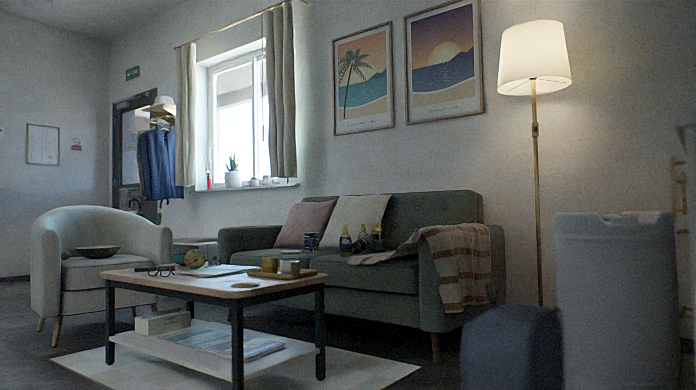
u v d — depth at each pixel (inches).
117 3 185.82
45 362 84.27
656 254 54.73
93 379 74.30
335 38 134.93
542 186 98.93
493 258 95.04
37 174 199.78
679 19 84.58
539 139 99.50
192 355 69.27
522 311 38.38
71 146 210.77
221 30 170.46
